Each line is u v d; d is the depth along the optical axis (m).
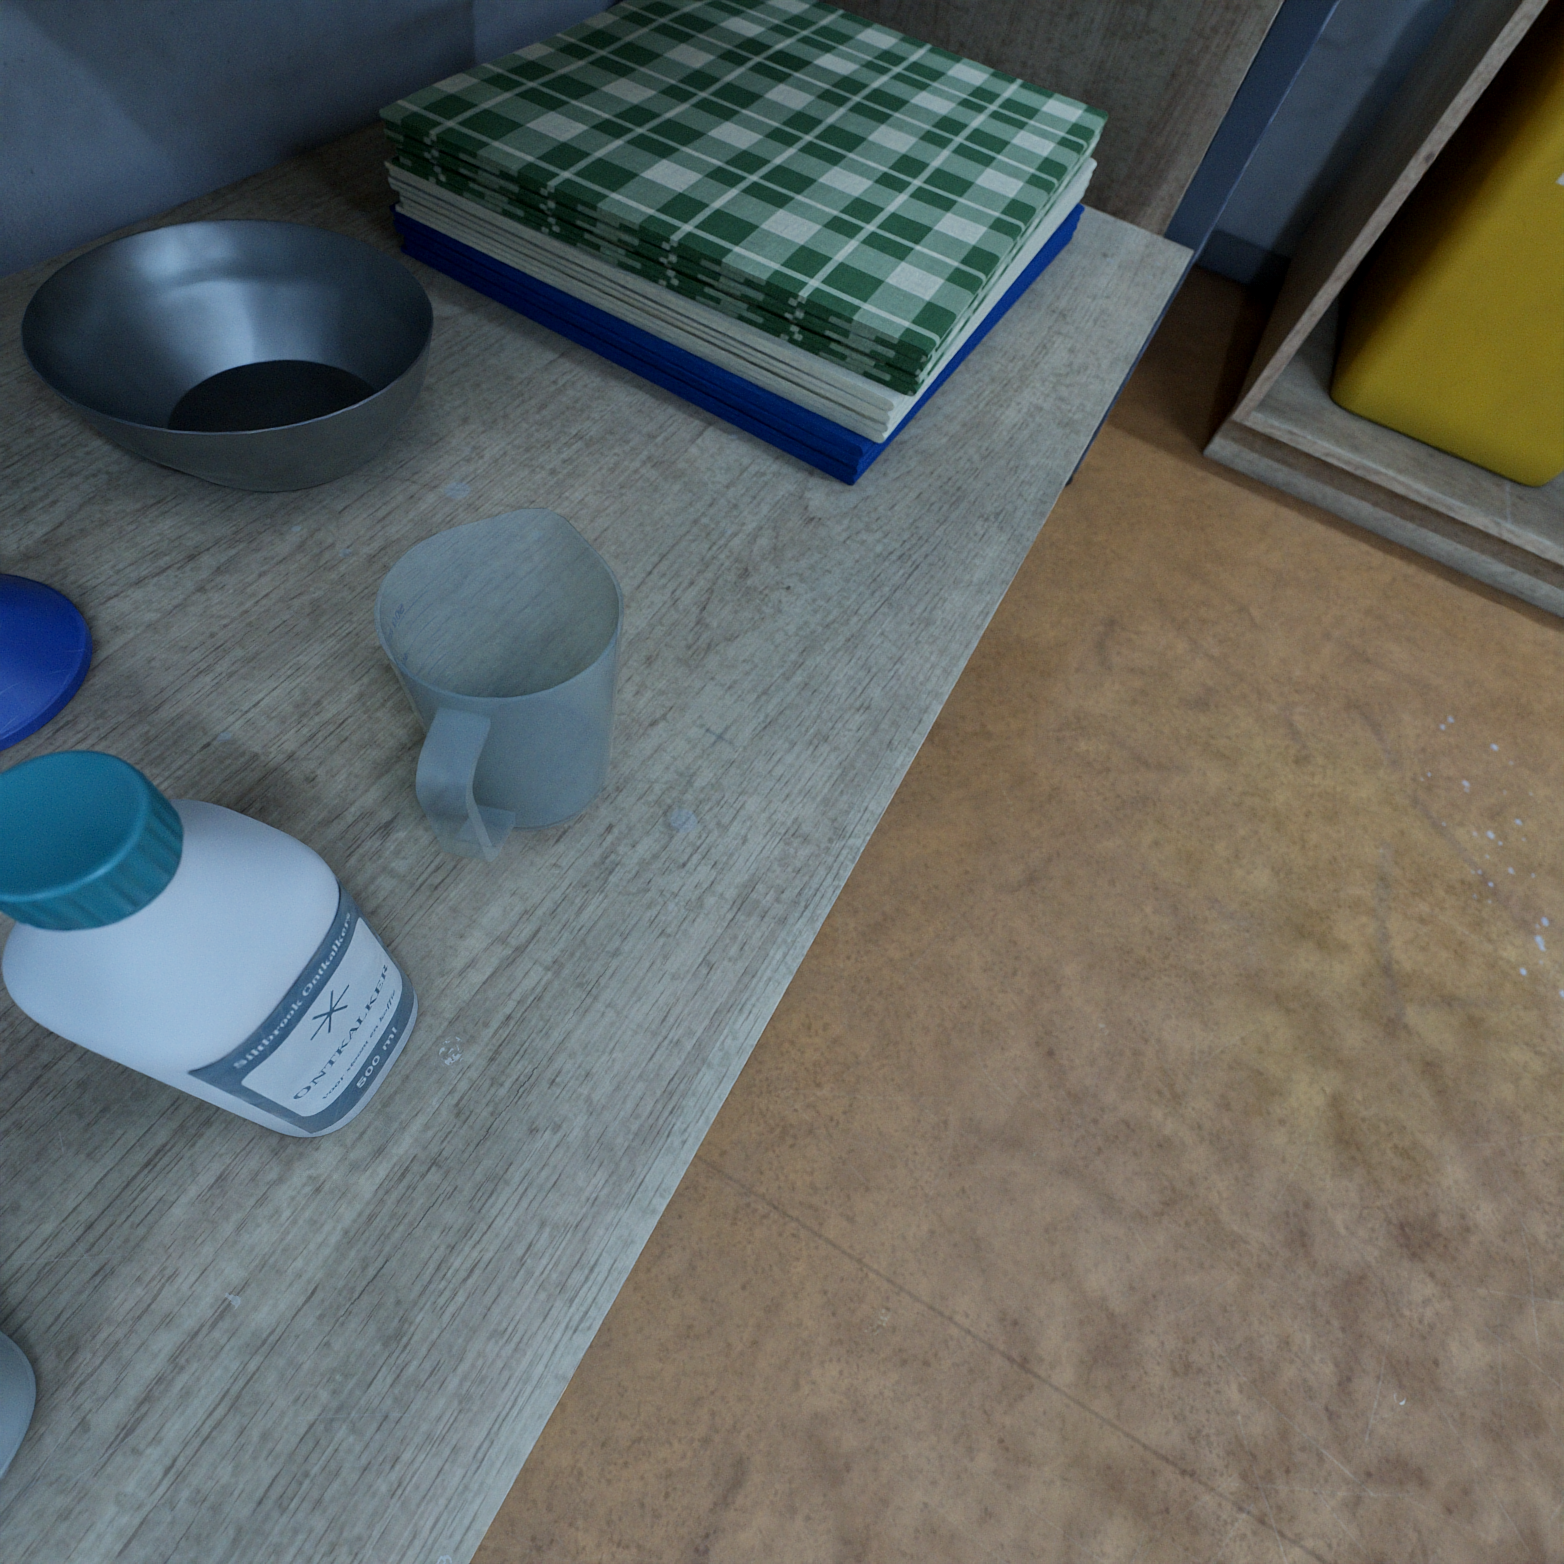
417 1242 0.305
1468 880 0.846
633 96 0.612
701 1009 0.364
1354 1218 0.652
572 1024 0.353
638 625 0.473
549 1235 0.312
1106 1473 0.543
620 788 0.416
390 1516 0.265
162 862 0.192
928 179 0.616
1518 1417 0.596
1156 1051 0.700
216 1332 0.283
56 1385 0.270
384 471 0.507
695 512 0.528
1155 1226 0.628
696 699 0.452
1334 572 1.079
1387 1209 0.660
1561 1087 0.739
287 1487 0.265
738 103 0.634
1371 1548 0.543
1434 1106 0.712
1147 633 0.966
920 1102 0.650
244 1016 0.219
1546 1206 0.680
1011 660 0.912
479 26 0.809
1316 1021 0.737
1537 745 0.965
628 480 0.535
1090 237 0.815
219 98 0.641
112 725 0.393
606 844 0.399
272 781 0.390
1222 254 1.455
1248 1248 0.629
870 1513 0.515
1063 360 0.689
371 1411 0.278
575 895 0.383
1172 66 0.855
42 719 0.386
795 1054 0.655
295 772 0.395
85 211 0.600
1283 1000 0.743
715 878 0.398
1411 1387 0.596
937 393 0.637
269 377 0.532
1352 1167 0.673
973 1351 0.568
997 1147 0.641
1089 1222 0.622
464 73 0.586
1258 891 0.801
